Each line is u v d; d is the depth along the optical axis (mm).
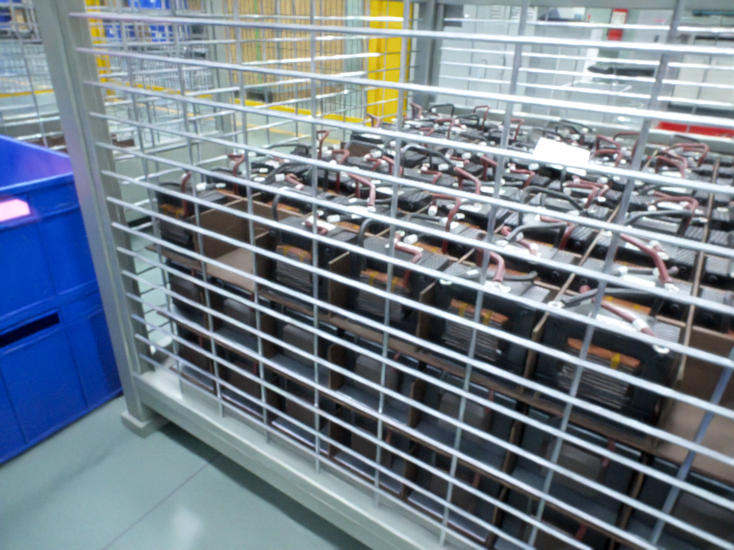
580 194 927
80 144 768
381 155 1052
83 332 1017
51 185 881
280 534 843
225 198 848
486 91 2970
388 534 693
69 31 691
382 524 694
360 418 785
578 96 2710
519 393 573
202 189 853
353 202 810
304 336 767
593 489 575
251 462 840
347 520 745
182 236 841
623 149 1201
